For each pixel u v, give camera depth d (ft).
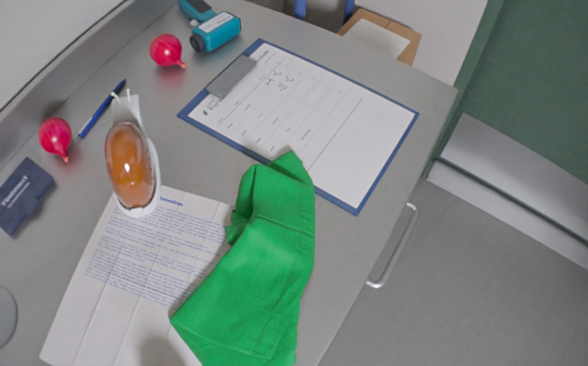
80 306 1.697
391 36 3.569
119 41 2.444
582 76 3.468
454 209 5.259
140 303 1.728
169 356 1.625
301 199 1.974
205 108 2.247
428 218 5.179
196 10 2.527
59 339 1.613
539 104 4.049
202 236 1.898
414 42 3.555
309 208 1.969
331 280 1.826
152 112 2.240
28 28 1.863
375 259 1.882
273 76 2.383
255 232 1.761
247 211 1.922
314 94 2.325
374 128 2.229
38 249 1.813
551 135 4.236
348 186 2.046
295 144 2.152
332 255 1.883
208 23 2.430
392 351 4.360
